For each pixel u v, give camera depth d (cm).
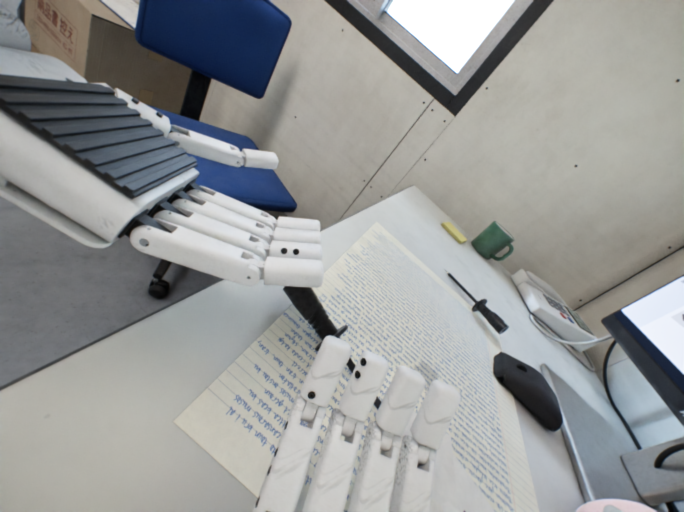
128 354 15.1
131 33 93.1
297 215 130.3
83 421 12.5
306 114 113.5
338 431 12.8
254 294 23.0
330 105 108.8
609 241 89.9
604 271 93.0
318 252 15.8
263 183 92.0
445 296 46.9
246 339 19.9
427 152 101.4
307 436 12.3
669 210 82.3
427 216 77.5
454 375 32.6
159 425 13.9
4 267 73.1
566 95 82.7
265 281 13.8
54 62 13.5
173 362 16.2
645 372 43.9
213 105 128.2
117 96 16.8
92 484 11.4
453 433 26.0
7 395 11.7
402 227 57.9
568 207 91.1
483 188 98.4
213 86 125.1
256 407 17.2
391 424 13.2
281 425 17.4
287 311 23.9
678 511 43.5
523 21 81.0
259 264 14.0
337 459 12.3
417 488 12.8
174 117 87.7
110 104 14.3
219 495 13.5
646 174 81.7
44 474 10.9
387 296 35.5
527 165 91.6
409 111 99.3
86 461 11.7
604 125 81.7
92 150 11.1
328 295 28.6
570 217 91.7
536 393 35.9
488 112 90.9
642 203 84.0
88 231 11.9
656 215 83.7
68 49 91.5
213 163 84.0
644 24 72.7
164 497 12.4
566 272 97.1
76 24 86.9
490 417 31.3
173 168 14.6
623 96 78.3
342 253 36.1
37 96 10.6
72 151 10.3
